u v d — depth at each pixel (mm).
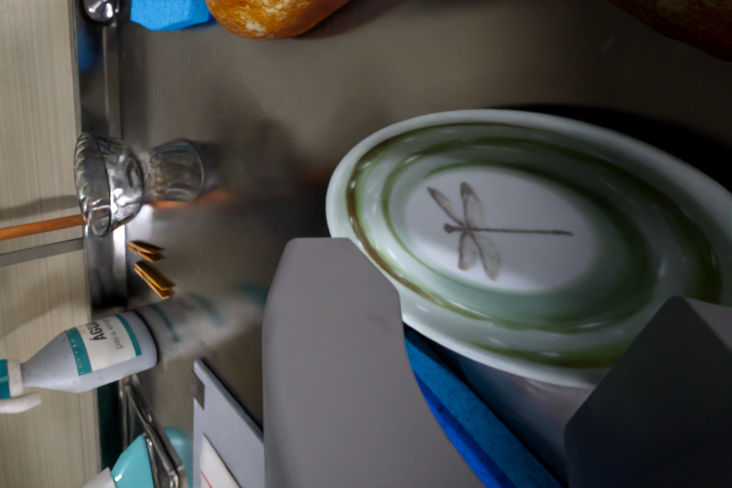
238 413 262
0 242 453
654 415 62
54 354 399
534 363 102
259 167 222
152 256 387
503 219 112
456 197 123
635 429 66
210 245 283
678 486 57
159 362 410
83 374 377
